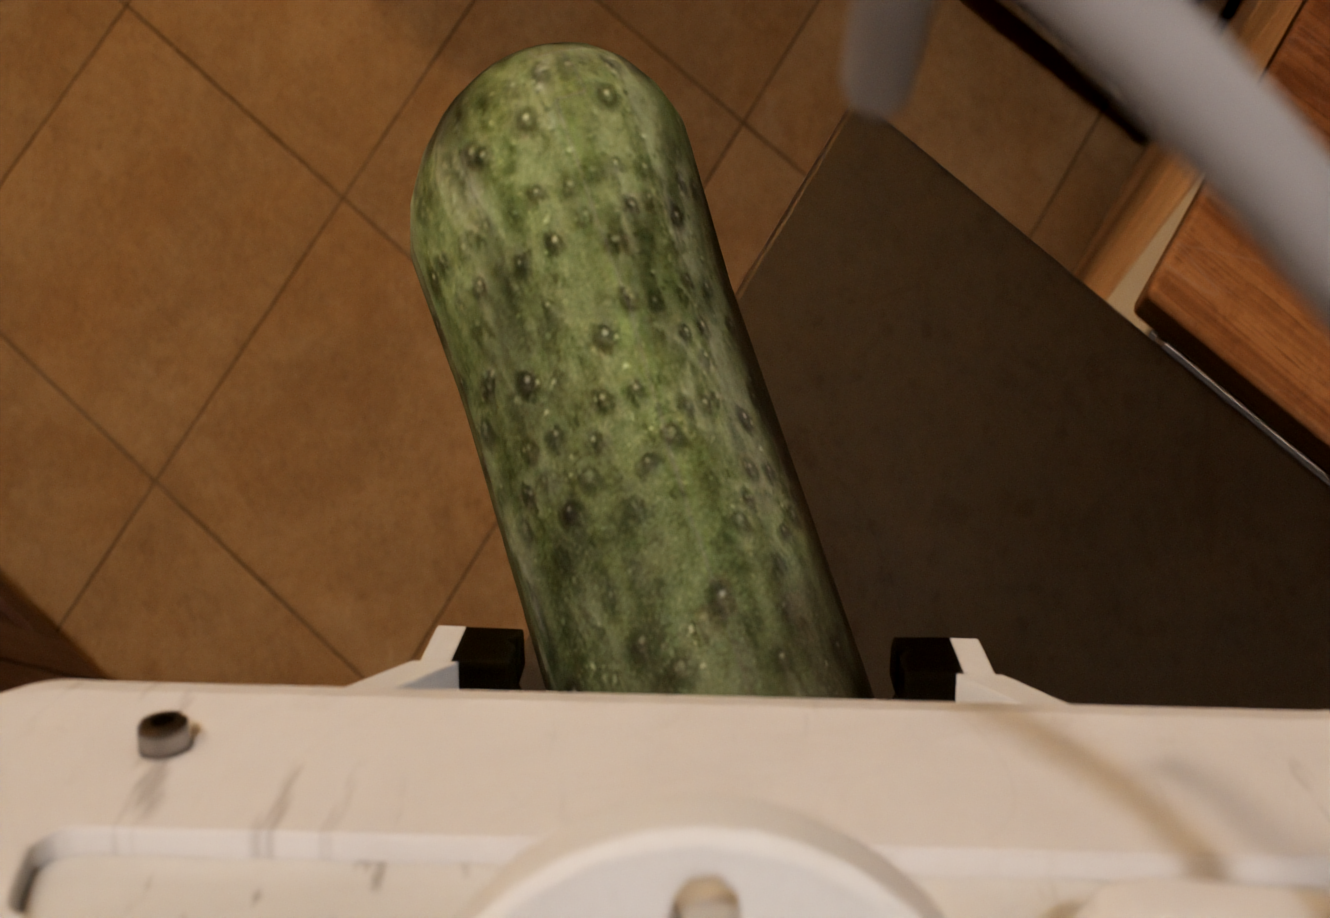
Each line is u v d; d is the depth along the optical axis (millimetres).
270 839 147
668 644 213
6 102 1593
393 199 1568
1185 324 476
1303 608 468
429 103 1587
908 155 497
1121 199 1400
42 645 1299
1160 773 162
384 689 181
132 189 1573
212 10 1610
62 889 141
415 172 1573
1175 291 477
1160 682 464
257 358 1537
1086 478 476
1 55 1603
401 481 1512
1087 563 471
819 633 220
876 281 489
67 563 1500
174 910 138
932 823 151
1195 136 63
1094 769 163
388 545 1500
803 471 478
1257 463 477
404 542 1500
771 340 486
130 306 1549
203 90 1593
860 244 492
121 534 1504
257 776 158
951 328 486
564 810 152
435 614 1486
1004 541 473
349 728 169
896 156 497
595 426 220
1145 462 477
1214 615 468
